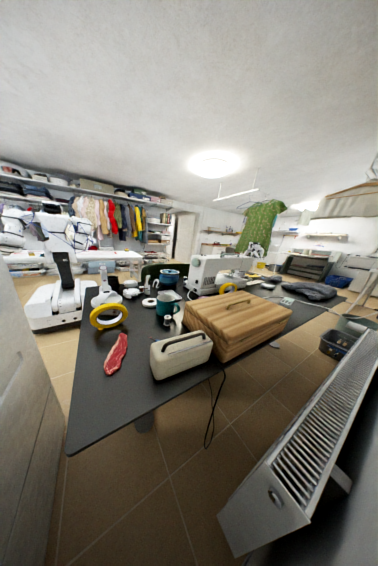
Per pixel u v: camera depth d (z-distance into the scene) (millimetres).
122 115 1075
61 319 1191
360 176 1737
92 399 276
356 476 262
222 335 361
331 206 1271
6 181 1953
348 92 810
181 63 728
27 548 320
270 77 763
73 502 467
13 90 935
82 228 1268
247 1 526
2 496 271
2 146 1614
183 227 4661
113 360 355
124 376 325
